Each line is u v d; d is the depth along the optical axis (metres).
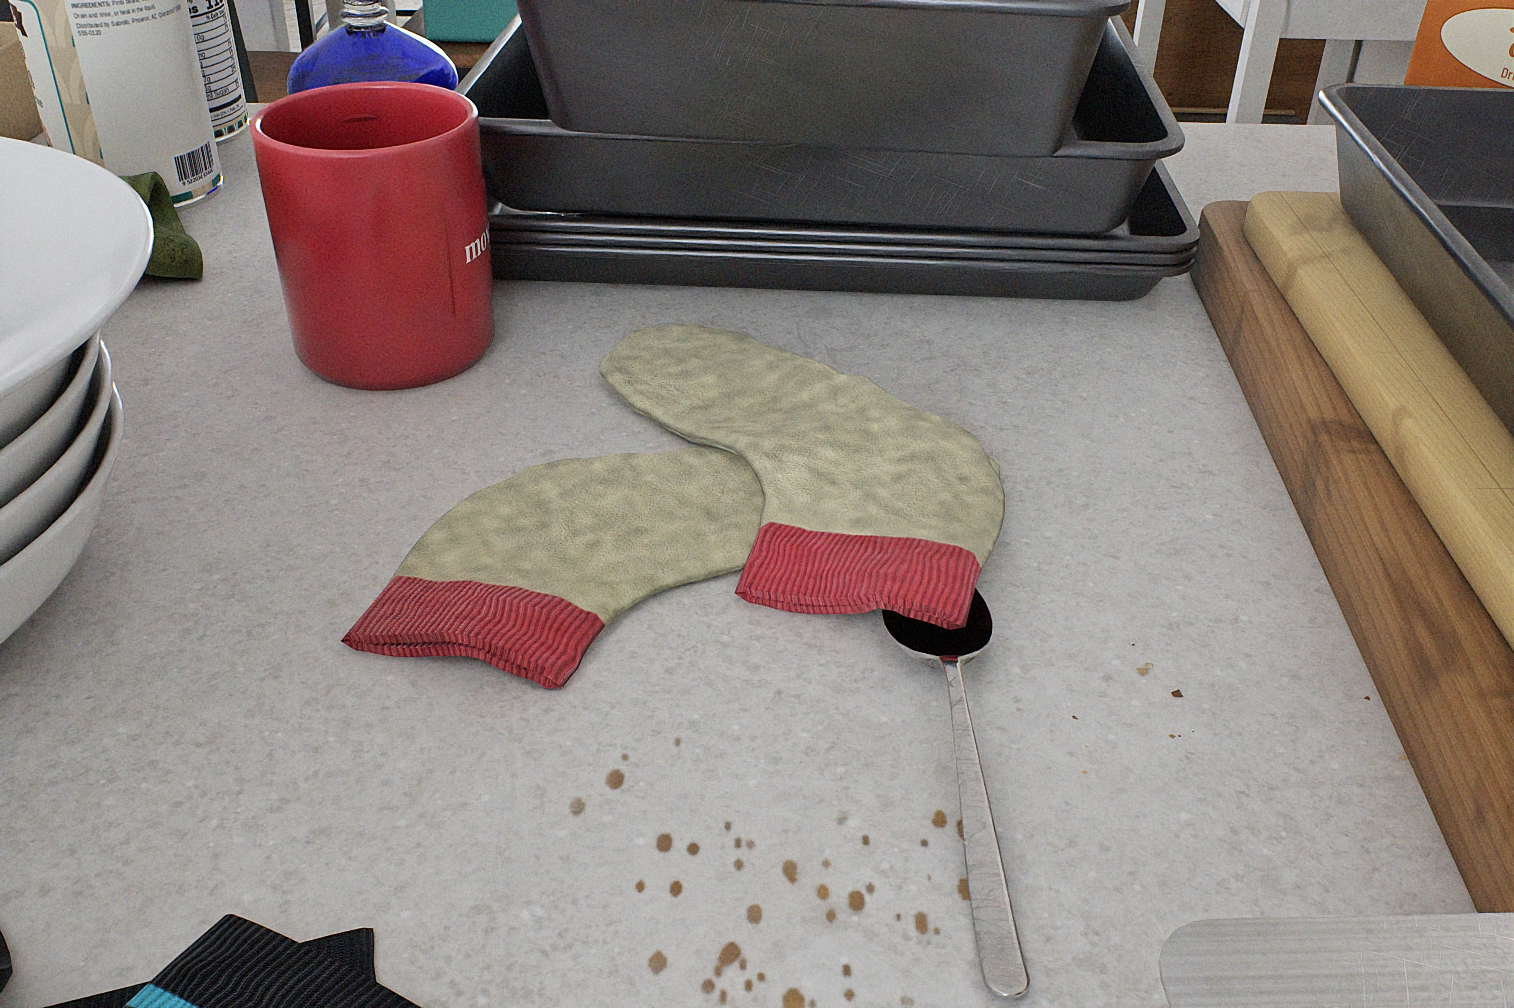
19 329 0.372
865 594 0.416
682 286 0.624
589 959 0.322
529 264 0.614
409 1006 0.307
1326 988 0.233
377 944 0.325
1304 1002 0.231
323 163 0.486
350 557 0.451
